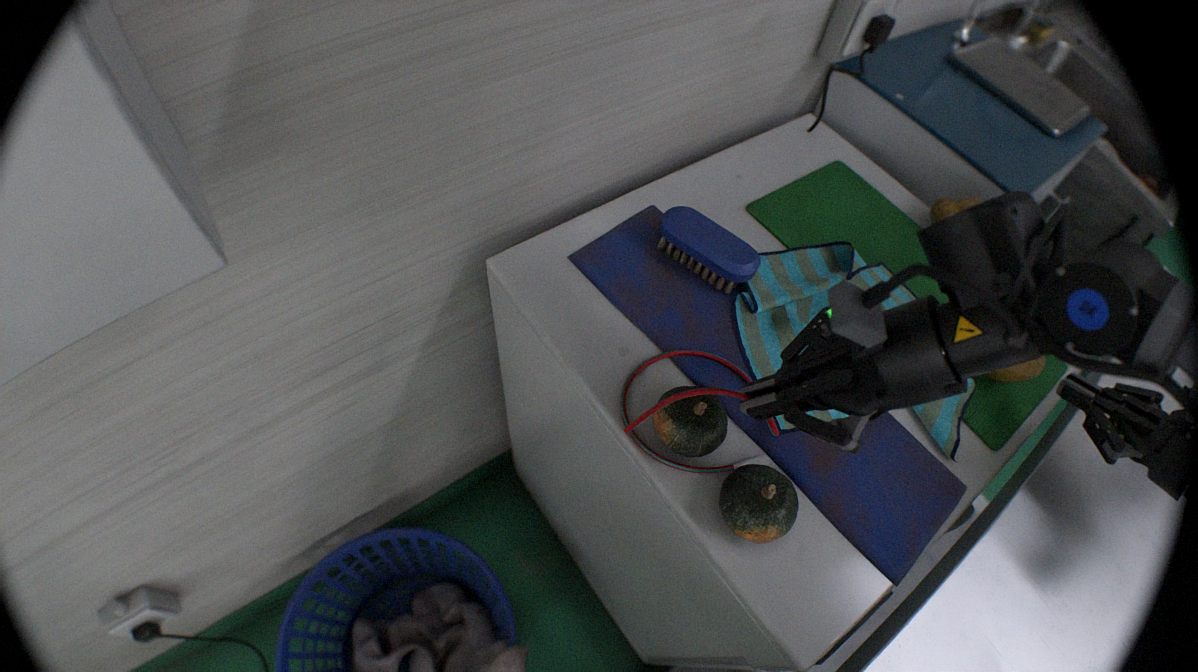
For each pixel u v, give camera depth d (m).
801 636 0.462
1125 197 0.866
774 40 0.699
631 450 0.544
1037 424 0.582
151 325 0.476
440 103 0.490
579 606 1.242
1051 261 0.286
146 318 0.467
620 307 0.622
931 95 0.780
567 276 0.644
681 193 0.725
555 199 0.697
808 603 0.476
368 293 0.627
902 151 0.797
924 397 0.364
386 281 0.630
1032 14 0.999
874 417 0.392
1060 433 0.557
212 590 0.963
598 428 0.598
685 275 0.652
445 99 0.490
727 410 0.564
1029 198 0.302
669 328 0.611
